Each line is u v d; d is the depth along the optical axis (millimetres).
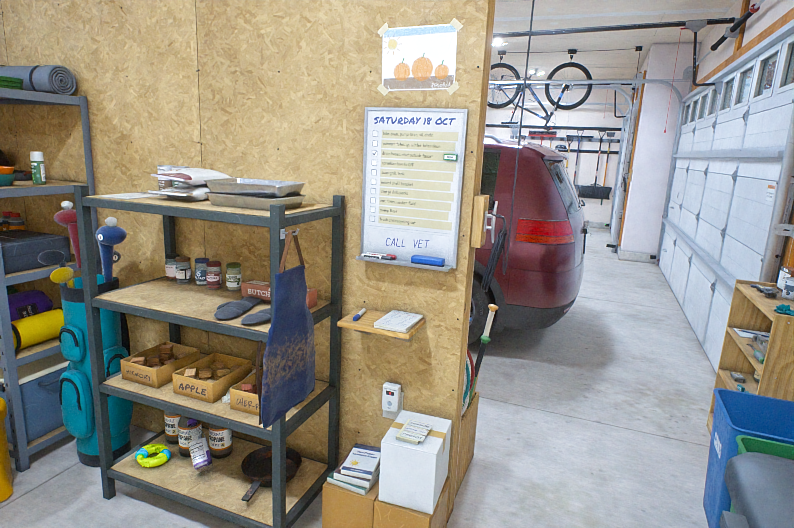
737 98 4343
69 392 2311
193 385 2005
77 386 2290
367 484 1954
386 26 1850
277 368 1647
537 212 3681
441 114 1827
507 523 2197
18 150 2701
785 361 2251
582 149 11260
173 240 2381
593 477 2540
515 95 8397
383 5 1840
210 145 2237
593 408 3237
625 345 4353
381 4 1842
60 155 2590
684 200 6178
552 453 2728
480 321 3917
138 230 2492
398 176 1932
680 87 7278
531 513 2265
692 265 5215
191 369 2070
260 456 2304
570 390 3470
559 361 3950
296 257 2185
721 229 4238
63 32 2424
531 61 9207
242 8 2051
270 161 2141
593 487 2463
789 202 2904
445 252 1921
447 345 2006
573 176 11435
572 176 11443
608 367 3880
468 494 2371
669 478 2561
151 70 2277
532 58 8913
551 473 2556
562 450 2760
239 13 2060
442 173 1867
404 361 2090
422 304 2011
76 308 2251
